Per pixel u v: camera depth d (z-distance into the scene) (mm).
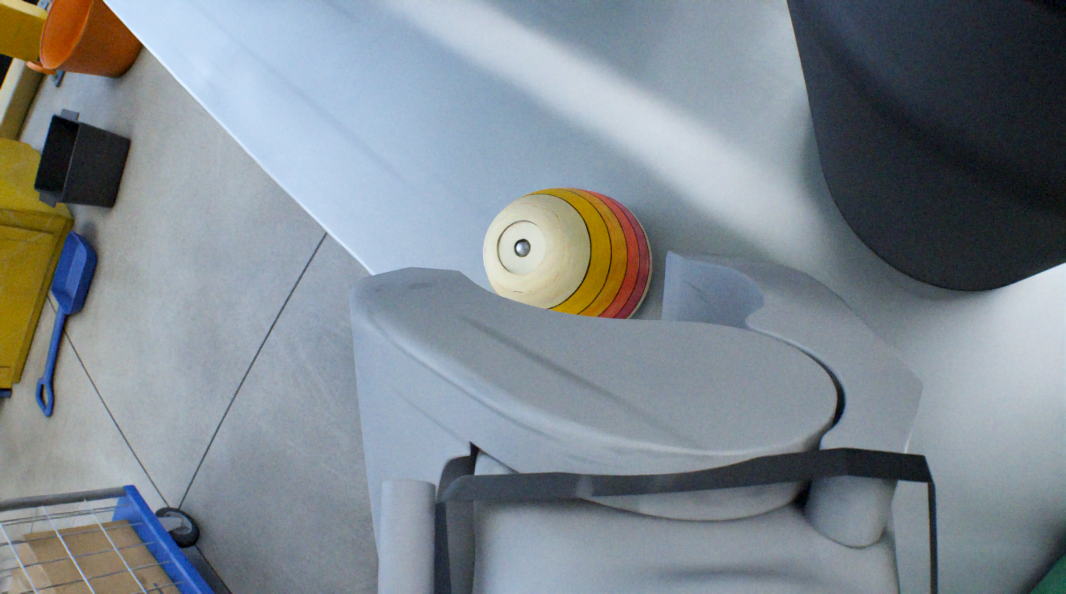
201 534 1600
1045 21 87
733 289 156
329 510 1435
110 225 1845
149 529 1410
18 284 1859
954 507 254
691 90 315
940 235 166
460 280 151
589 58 337
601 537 88
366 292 152
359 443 1413
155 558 1399
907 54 106
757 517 91
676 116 317
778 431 90
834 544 85
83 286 1843
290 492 1482
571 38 341
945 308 264
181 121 1737
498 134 353
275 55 424
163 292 1708
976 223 136
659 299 314
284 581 1478
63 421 1911
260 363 1540
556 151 340
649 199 320
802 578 77
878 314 276
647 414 94
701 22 315
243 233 1593
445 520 102
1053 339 243
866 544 83
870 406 95
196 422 1622
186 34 468
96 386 1828
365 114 388
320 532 1441
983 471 251
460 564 131
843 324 123
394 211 375
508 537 91
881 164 148
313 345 1479
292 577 1468
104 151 1752
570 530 89
